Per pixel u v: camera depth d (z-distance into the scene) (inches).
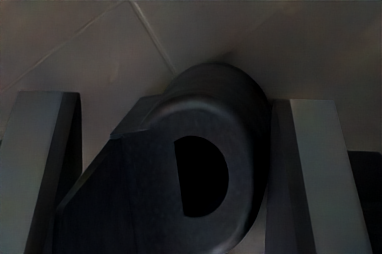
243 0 5.36
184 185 4.91
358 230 3.75
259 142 4.81
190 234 4.85
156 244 4.88
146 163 4.82
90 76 5.56
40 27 5.55
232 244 4.84
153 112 4.79
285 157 4.19
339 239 3.70
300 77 5.38
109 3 5.47
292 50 5.36
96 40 5.52
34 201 3.85
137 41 5.48
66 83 5.59
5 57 5.61
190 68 5.40
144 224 4.87
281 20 5.34
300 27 5.34
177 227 4.85
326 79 5.37
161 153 4.80
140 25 5.46
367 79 5.33
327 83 5.37
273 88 5.42
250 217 4.80
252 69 5.42
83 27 5.51
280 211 4.31
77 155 4.69
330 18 5.30
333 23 5.31
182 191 4.85
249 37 5.39
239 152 4.74
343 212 3.85
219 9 5.38
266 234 4.98
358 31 5.29
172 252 4.88
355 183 4.38
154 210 4.85
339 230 3.75
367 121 5.37
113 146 4.68
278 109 4.56
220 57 5.43
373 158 4.57
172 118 4.76
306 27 5.33
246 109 4.90
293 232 3.79
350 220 3.81
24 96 4.59
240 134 4.72
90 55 5.54
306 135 4.36
